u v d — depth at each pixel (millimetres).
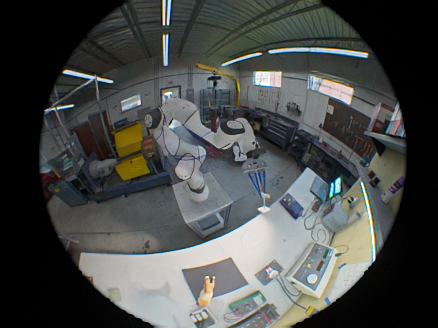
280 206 607
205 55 3001
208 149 2887
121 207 1036
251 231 476
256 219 546
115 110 2233
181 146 516
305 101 2197
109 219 685
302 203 588
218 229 1060
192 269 246
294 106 2592
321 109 1759
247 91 4357
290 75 2169
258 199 1602
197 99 4368
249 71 3739
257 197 1639
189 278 191
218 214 1253
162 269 196
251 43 1785
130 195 1343
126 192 1239
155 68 2354
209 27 964
